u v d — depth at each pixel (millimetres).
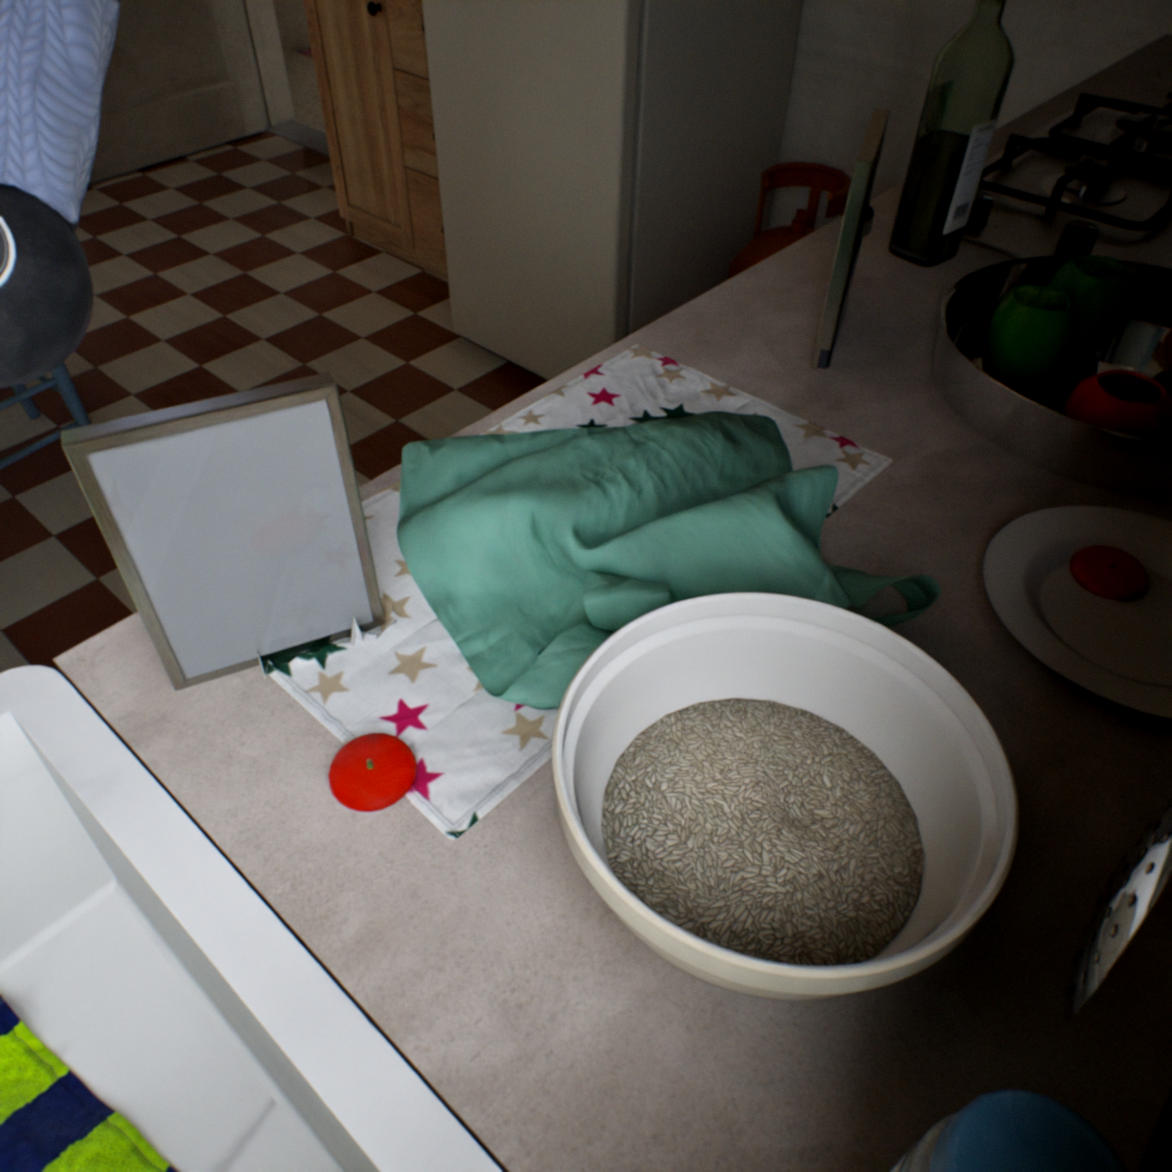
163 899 474
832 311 809
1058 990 444
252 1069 602
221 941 458
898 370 851
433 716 559
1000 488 725
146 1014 626
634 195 2001
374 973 447
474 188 2245
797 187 2381
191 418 462
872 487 725
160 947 659
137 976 645
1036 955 456
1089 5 1770
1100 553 647
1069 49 1828
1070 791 524
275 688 575
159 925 612
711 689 520
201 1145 570
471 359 2590
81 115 519
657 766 483
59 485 2169
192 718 558
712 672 517
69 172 512
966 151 916
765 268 1000
